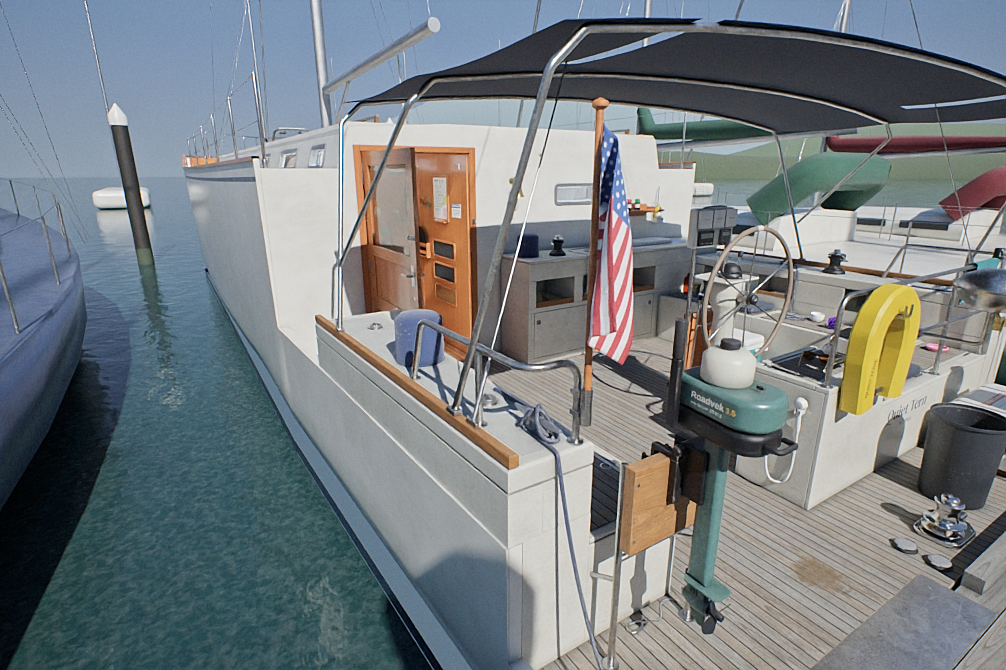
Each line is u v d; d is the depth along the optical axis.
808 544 2.450
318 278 4.003
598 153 1.406
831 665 1.845
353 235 2.569
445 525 1.963
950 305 3.145
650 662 1.862
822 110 3.804
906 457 3.194
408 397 2.074
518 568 1.657
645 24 1.422
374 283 4.172
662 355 4.985
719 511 1.595
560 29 1.374
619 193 1.378
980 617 2.042
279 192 3.718
